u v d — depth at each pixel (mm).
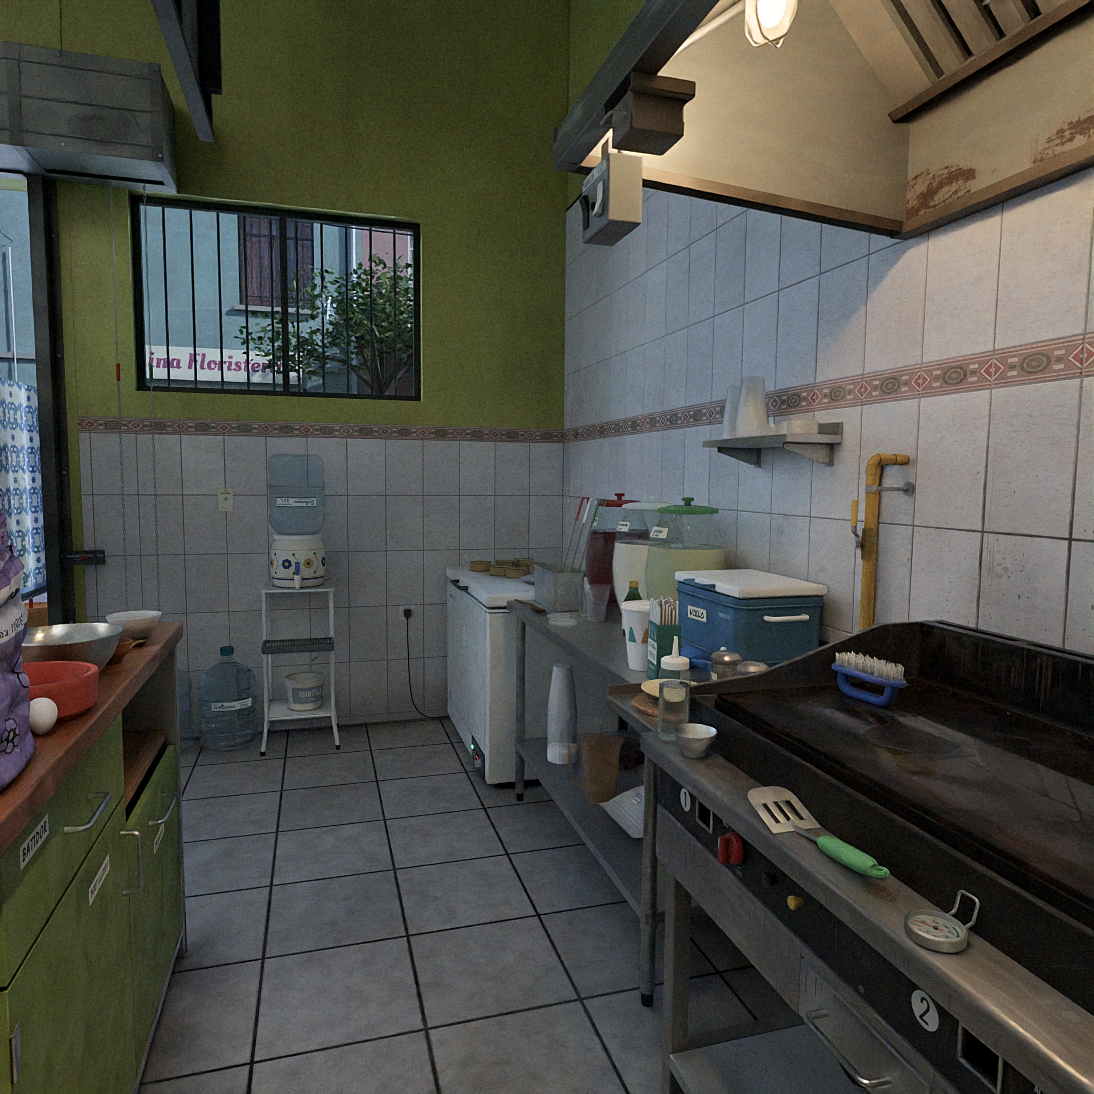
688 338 2909
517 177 4194
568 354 4286
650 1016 1939
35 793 995
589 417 3974
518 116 4167
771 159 1714
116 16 3600
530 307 4278
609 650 2282
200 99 1910
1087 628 1417
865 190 1789
